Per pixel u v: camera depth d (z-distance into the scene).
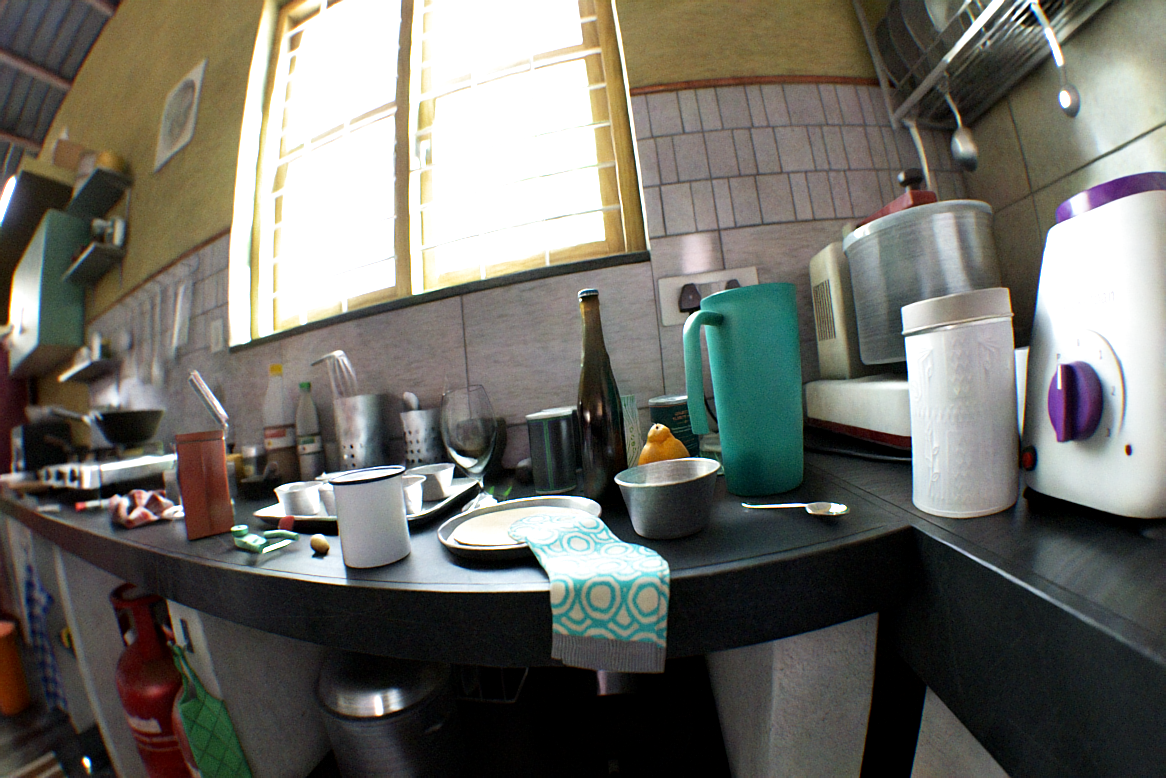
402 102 1.127
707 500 0.399
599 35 1.051
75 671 0.657
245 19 1.146
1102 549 0.128
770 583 0.303
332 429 1.026
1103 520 0.148
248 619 0.371
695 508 0.390
